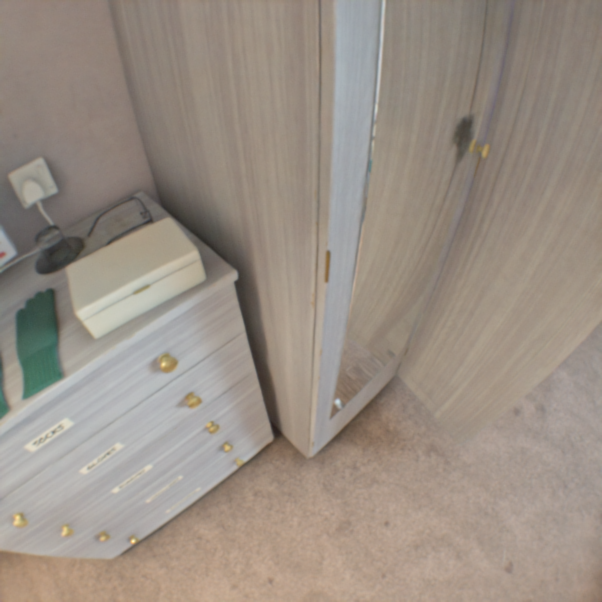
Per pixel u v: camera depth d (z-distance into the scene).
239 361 0.668
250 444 1.015
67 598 0.725
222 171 0.453
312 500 1.049
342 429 1.238
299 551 0.922
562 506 0.877
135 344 0.439
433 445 1.156
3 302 0.482
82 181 0.627
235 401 0.760
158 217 0.632
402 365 1.239
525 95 0.428
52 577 0.771
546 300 0.578
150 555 0.896
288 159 0.327
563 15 0.275
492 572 0.775
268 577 0.860
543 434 1.110
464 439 1.030
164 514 0.880
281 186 0.364
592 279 0.460
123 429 0.519
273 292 0.547
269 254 0.483
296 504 1.042
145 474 0.659
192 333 0.516
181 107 0.439
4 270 0.553
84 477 0.506
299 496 1.062
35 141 0.498
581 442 1.043
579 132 0.372
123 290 0.401
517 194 0.549
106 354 0.402
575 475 0.950
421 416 1.248
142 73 0.476
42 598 0.698
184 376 0.564
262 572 0.873
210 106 0.378
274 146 0.331
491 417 0.866
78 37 0.428
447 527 0.927
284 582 0.847
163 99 0.470
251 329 0.765
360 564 0.876
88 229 0.627
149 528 0.868
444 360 0.990
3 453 0.340
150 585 0.817
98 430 0.472
